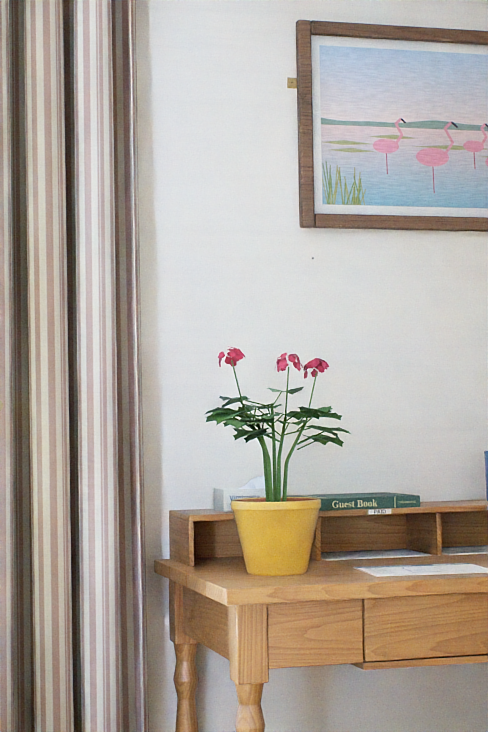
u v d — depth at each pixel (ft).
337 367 9.574
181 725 8.946
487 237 9.906
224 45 9.464
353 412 9.590
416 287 9.750
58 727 8.336
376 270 9.678
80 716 8.831
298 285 9.527
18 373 8.862
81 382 8.503
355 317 9.623
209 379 9.337
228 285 9.399
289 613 7.631
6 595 8.358
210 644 8.275
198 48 9.416
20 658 8.800
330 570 8.266
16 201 8.899
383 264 9.693
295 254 9.531
